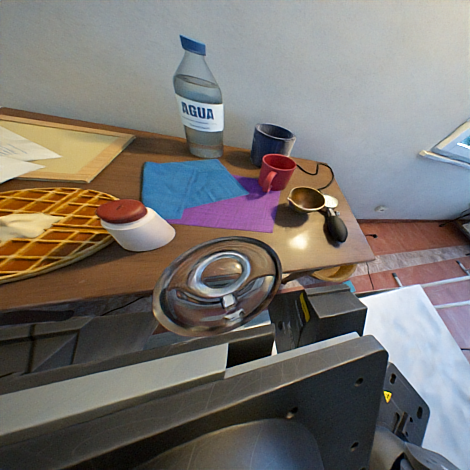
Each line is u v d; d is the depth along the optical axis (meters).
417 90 0.504
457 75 0.486
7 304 0.174
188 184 0.361
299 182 0.515
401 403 0.213
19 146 0.291
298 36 0.352
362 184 0.928
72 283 0.200
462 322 1.089
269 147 0.436
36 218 0.212
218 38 0.334
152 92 0.391
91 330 0.053
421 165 0.867
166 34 0.317
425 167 0.890
